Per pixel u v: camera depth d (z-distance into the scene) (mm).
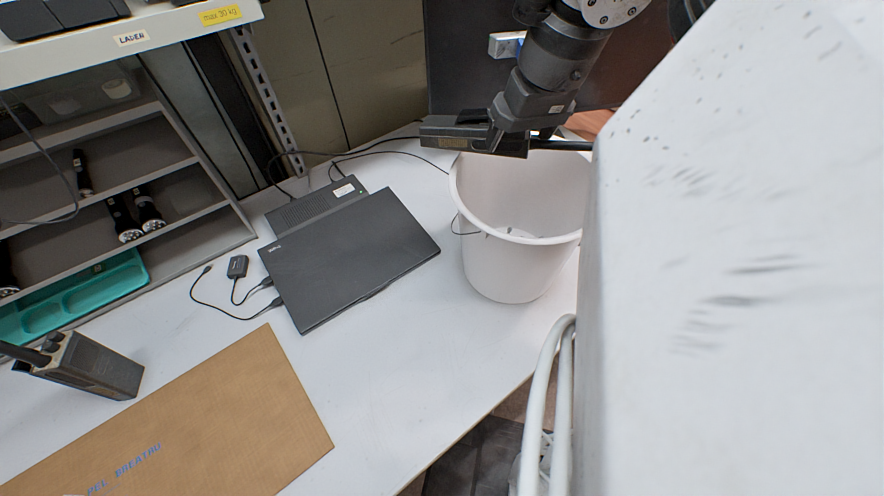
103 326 742
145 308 765
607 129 111
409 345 704
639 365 64
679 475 50
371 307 755
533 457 105
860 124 52
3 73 362
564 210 737
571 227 721
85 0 390
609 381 67
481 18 723
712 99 80
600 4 309
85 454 598
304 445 599
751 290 54
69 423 631
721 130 73
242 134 897
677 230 71
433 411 631
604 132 111
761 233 57
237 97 835
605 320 75
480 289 751
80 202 598
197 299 776
